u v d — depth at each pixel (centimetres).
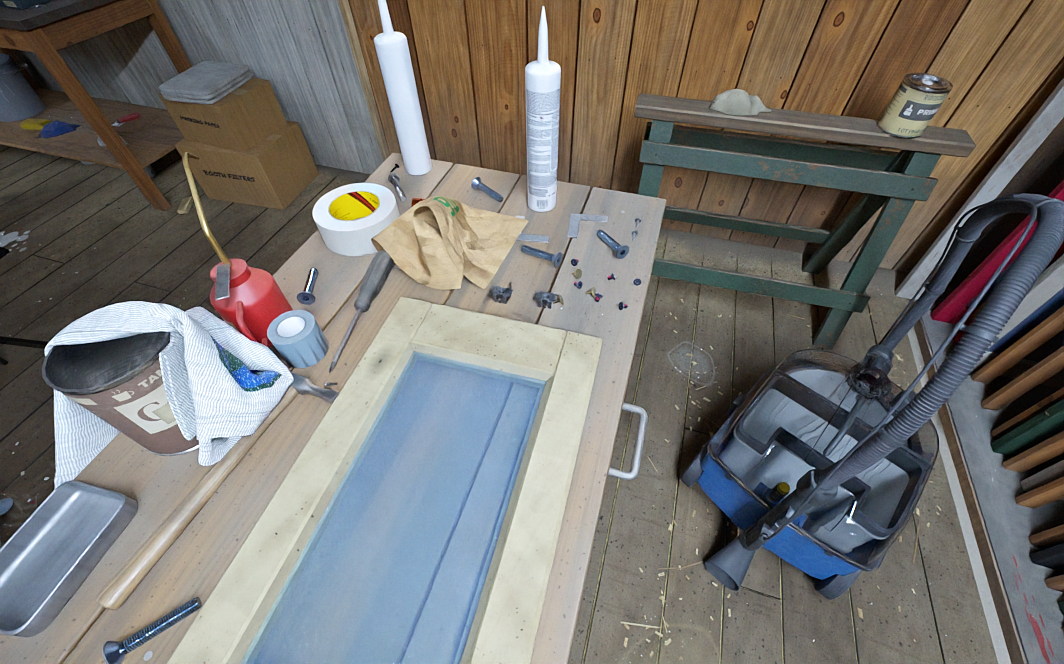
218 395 46.3
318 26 186.9
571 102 178.7
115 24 183.3
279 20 190.1
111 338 44.1
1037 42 127.2
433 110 199.5
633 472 58.3
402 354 56.0
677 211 180.0
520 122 191.4
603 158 192.1
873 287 183.5
